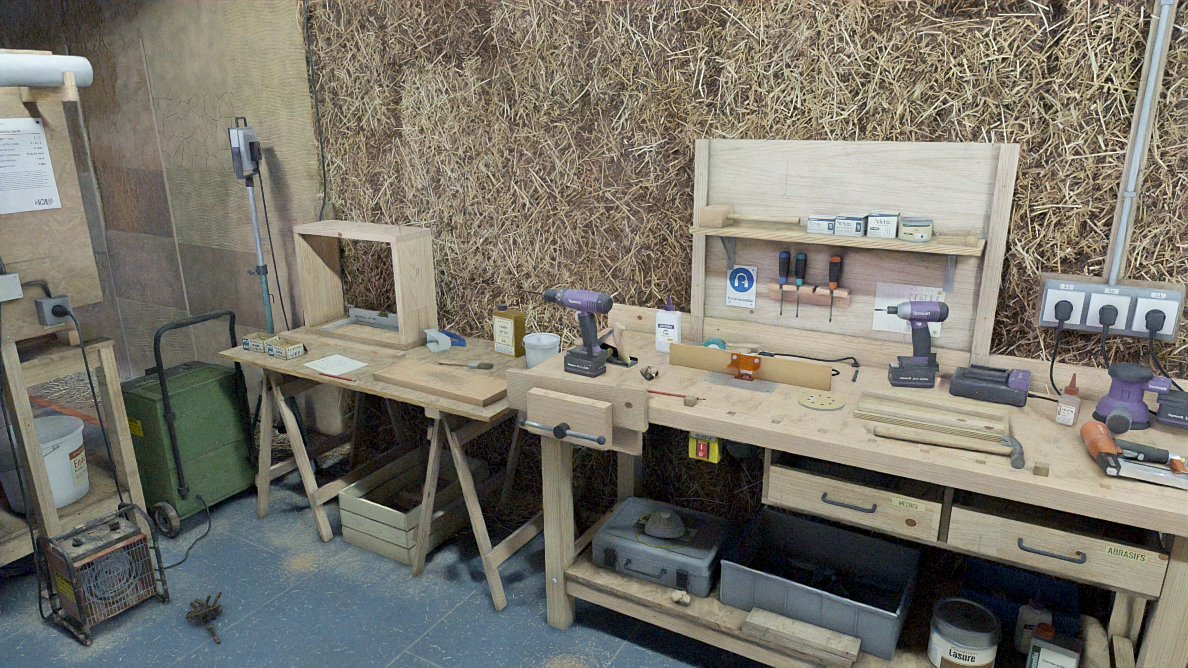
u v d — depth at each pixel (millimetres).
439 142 3095
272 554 2977
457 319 3291
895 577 2351
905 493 1833
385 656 2421
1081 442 1839
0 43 4486
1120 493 1602
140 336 4510
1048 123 2047
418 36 2946
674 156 2638
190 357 4294
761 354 2379
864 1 2160
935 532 1809
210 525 3128
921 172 2161
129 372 4733
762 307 2506
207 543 3057
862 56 2220
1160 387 1869
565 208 2815
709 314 2608
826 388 2176
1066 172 2039
